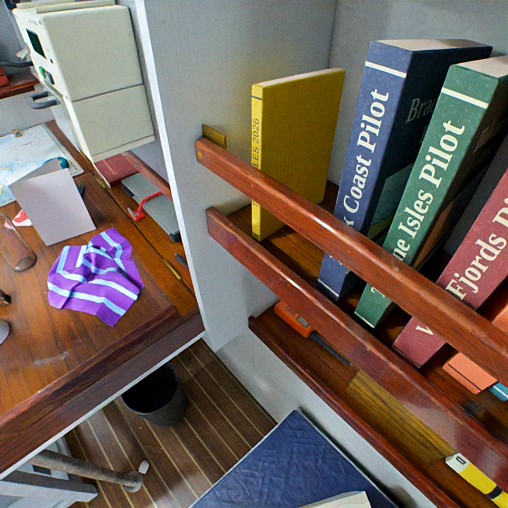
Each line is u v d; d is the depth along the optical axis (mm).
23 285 581
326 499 584
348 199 270
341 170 518
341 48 398
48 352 487
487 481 474
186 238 433
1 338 486
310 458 681
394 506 615
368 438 564
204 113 333
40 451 515
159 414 953
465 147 169
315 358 690
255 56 333
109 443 1044
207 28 274
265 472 655
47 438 465
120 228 720
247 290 647
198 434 1101
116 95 323
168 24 247
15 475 588
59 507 786
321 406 703
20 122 1109
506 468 222
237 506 602
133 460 1013
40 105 322
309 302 334
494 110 168
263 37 324
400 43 186
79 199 643
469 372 280
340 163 512
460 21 280
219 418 1150
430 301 198
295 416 751
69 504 811
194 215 416
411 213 223
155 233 713
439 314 196
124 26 285
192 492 960
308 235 264
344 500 479
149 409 1146
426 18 302
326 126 389
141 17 236
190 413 1154
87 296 574
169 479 982
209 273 517
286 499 618
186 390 1218
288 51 361
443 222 264
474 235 188
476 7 263
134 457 1020
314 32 370
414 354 290
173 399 966
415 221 223
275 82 288
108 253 638
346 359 691
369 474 706
